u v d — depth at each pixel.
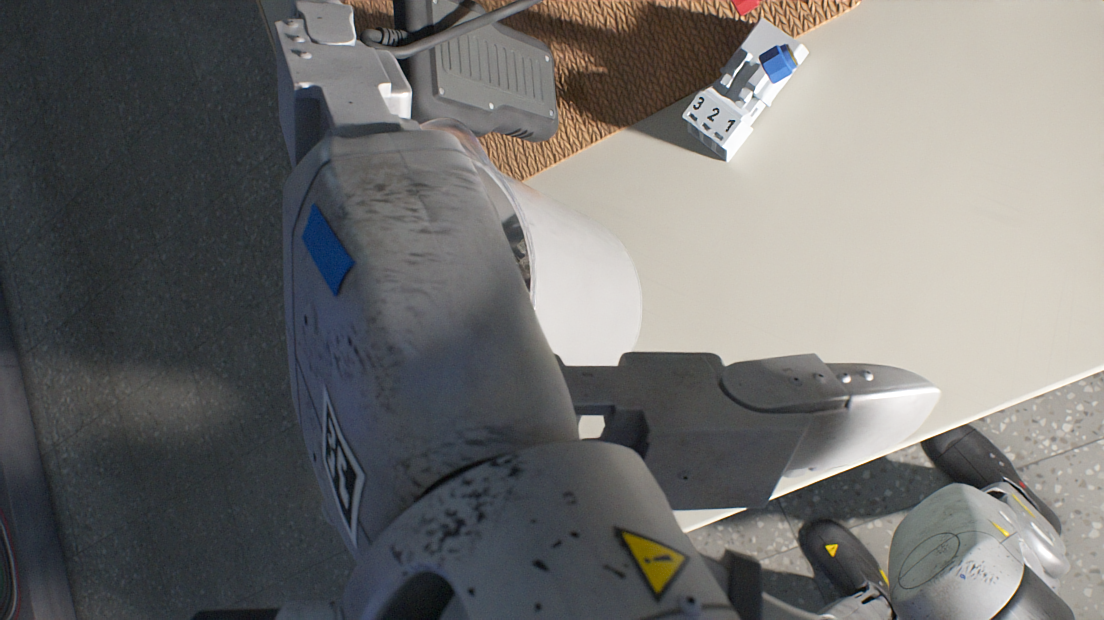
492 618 0.108
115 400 2.161
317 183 0.156
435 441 0.131
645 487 0.129
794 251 0.478
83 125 2.286
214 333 1.986
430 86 0.456
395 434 0.133
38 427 2.325
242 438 1.922
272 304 1.894
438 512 0.120
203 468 1.983
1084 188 0.410
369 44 0.427
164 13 2.134
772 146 0.487
